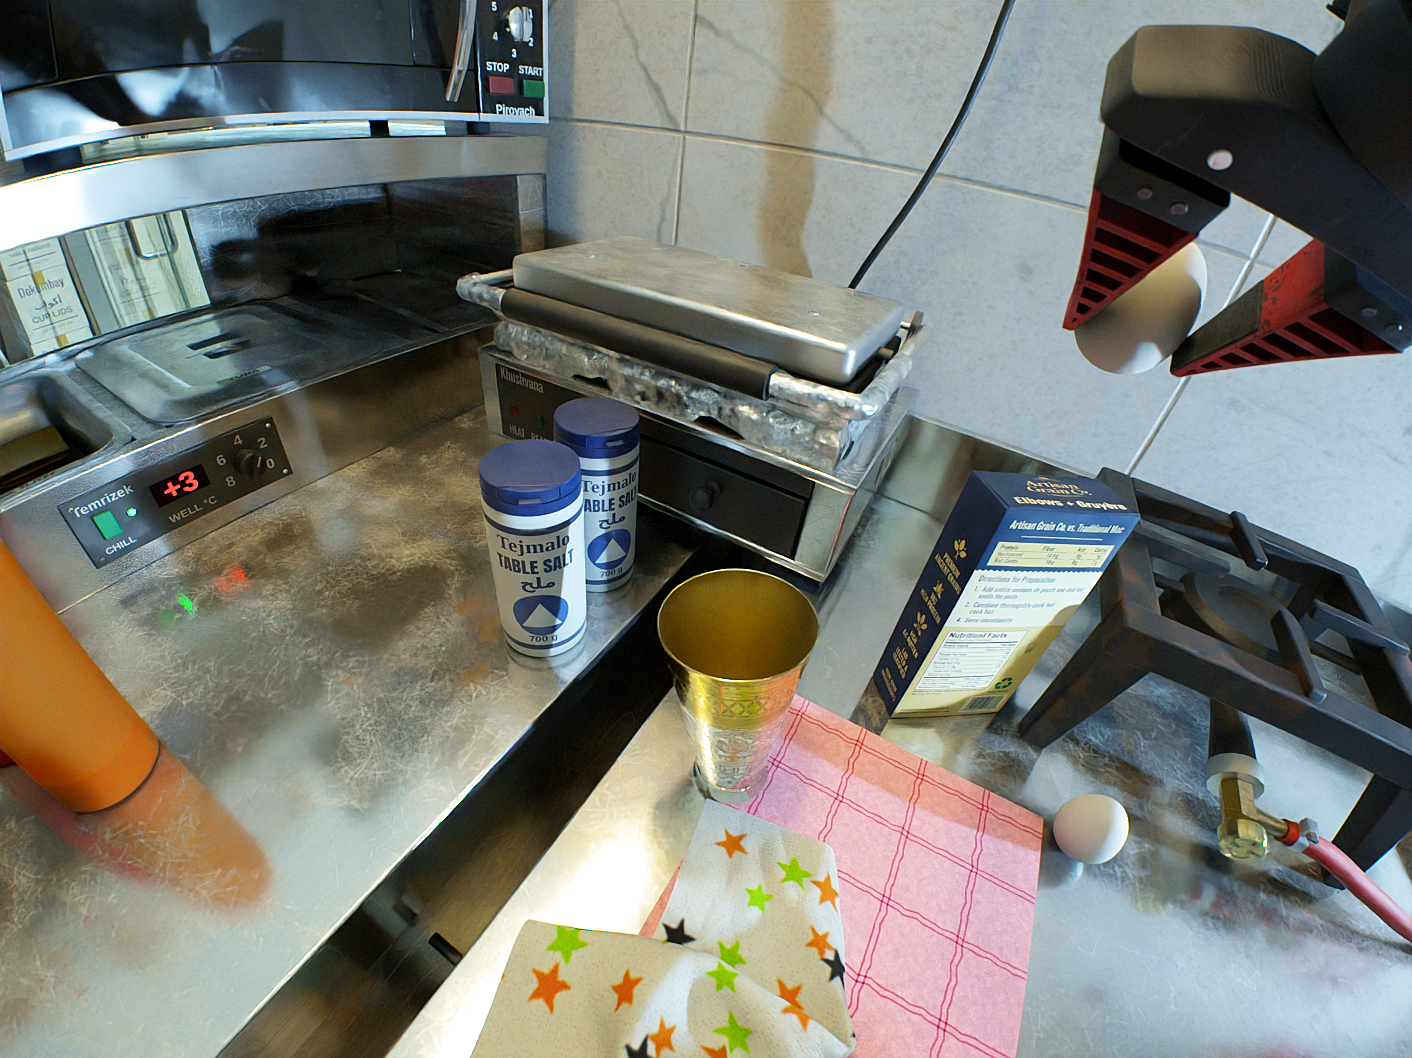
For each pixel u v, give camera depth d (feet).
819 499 1.488
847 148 1.785
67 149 1.105
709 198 2.110
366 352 2.052
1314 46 1.018
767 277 1.778
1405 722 1.036
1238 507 1.707
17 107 0.865
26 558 1.269
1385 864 1.170
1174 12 1.172
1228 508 1.726
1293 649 1.120
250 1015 0.819
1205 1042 0.887
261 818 1.077
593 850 1.110
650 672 2.155
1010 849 1.178
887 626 1.710
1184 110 0.361
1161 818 1.272
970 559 1.119
